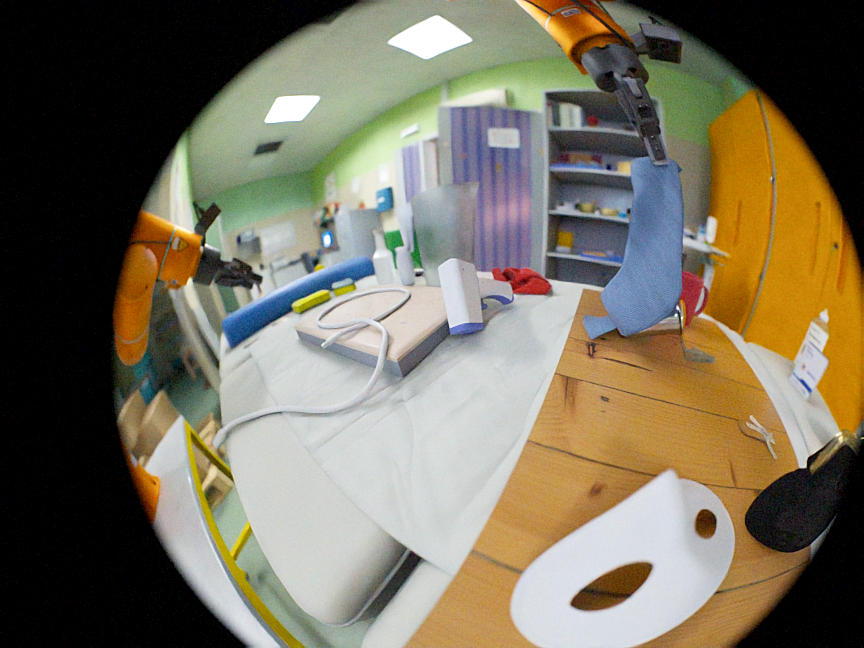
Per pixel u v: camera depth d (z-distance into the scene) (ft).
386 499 0.397
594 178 4.404
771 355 0.761
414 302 1.101
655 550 0.193
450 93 4.596
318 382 0.731
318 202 10.829
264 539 0.221
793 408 0.385
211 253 0.488
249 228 7.362
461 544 0.327
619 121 3.448
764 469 0.271
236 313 1.100
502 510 0.384
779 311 1.328
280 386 0.701
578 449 0.496
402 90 4.262
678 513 0.201
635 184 0.580
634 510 0.252
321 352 0.923
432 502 0.401
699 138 2.428
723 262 2.951
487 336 0.983
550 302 1.324
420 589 0.245
